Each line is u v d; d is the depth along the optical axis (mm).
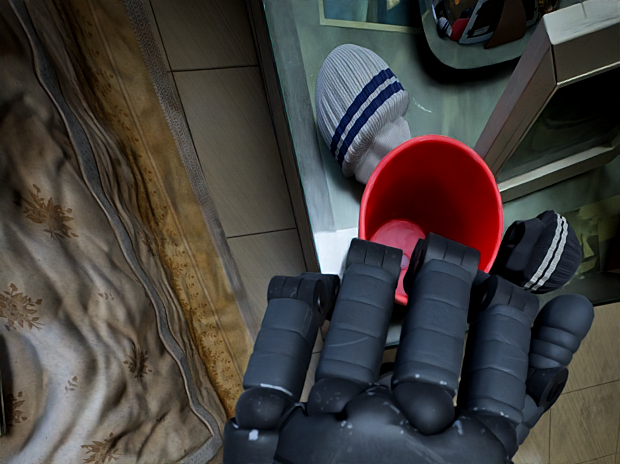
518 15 212
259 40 413
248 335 978
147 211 800
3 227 431
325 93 208
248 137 833
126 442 574
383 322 61
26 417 498
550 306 74
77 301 509
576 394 1320
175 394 698
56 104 527
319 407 54
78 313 513
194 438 725
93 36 683
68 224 523
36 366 479
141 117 771
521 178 262
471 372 66
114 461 548
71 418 495
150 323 661
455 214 236
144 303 637
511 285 70
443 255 67
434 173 210
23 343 462
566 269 272
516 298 70
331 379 55
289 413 57
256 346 62
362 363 57
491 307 69
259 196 878
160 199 829
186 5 734
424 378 56
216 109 802
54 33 559
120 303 571
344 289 62
